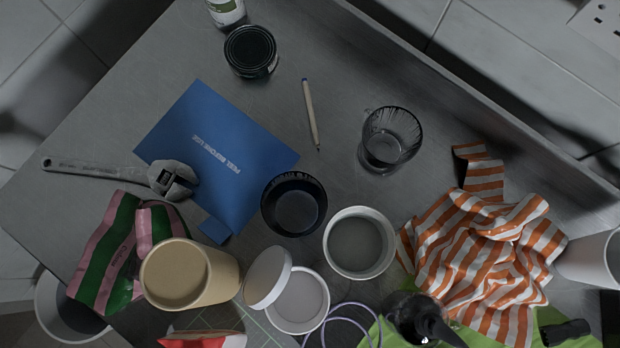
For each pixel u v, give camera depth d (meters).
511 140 0.624
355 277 0.566
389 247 0.584
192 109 0.677
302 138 0.668
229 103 0.679
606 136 0.574
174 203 0.648
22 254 1.107
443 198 0.644
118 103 0.681
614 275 0.574
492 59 0.599
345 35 0.689
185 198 0.645
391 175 0.656
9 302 1.219
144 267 0.435
